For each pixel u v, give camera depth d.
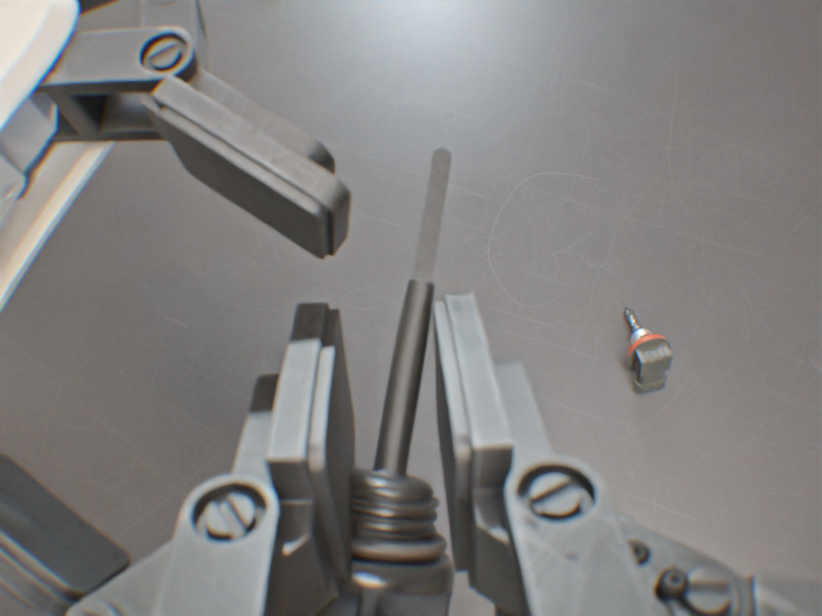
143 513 0.401
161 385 0.435
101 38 0.095
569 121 0.473
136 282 0.470
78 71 0.093
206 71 0.112
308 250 0.121
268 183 0.093
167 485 0.407
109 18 0.609
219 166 0.101
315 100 0.512
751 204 0.430
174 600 0.053
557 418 0.393
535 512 0.065
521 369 0.094
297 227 0.108
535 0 0.528
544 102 0.483
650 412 0.387
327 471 0.073
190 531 0.061
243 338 0.440
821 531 0.339
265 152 0.093
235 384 0.428
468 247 0.444
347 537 0.087
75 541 0.094
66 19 0.091
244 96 0.102
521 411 0.086
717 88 0.471
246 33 0.557
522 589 0.057
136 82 0.095
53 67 0.092
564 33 0.509
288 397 0.078
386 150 0.483
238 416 0.420
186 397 0.429
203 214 0.484
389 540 0.092
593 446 0.384
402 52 0.520
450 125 0.484
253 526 0.064
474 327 0.091
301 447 0.069
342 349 0.102
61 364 0.453
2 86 0.085
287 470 0.069
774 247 0.415
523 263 0.435
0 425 0.440
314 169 0.094
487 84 0.496
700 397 0.385
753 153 0.445
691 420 0.381
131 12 0.605
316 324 0.093
